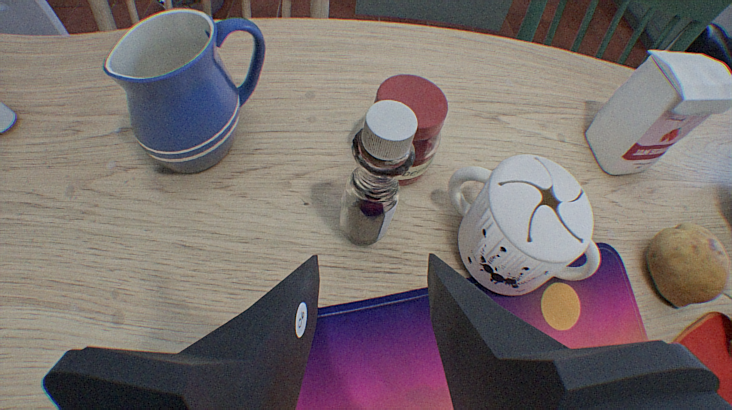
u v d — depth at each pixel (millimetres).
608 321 297
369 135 194
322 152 344
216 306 272
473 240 279
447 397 258
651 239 347
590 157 386
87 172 306
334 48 409
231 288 280
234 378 63
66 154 311
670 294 293
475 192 344
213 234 297
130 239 285
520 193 248
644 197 373
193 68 227
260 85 373
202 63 232
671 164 408
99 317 251
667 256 286
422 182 342
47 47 376
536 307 297
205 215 304
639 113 306
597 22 2000
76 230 280
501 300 297
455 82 407
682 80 259
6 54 363
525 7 1896
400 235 316
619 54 1866
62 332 239
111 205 295
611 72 475
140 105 238
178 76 222
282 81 378
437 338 110
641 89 300
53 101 339
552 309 298
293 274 110
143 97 230
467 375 85
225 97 275
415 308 287
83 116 334
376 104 197
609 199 363
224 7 1583
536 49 463
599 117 367
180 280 276
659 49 1816
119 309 257
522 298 300
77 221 283
